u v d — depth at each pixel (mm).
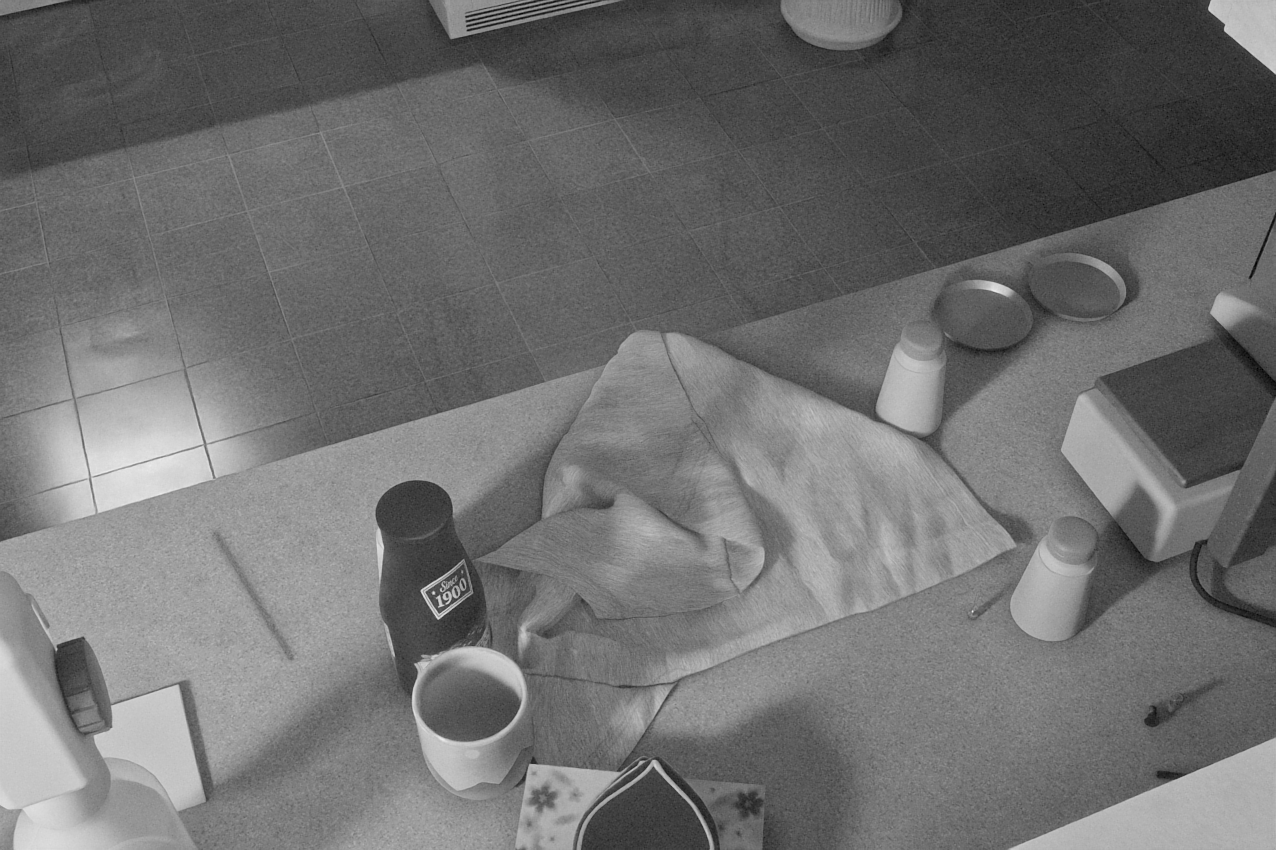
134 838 902
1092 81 3236
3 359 2671
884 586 1229
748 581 1225
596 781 1068
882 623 1208
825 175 3016
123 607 1220
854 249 2862
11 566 1248
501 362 2660
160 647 1194
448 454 1332
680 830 1014
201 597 1227
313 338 2704
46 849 887
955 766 1120
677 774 1044
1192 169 3028
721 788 1065
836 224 2912
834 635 1200
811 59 3292
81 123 3149
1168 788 724
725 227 2907
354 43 3343
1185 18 3405
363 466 1323
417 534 1011
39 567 1248
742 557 1247
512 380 2630
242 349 2685
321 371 2647
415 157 3061
